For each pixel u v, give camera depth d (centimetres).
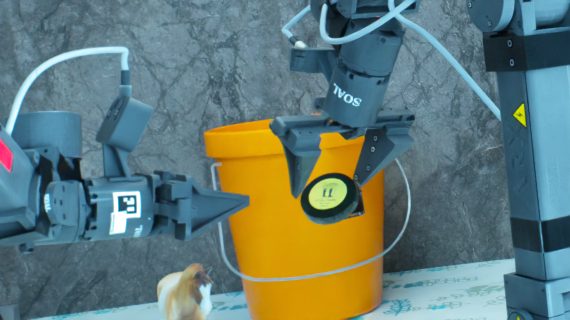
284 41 187.0
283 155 154.3
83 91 185.2
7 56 184.3
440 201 189.2
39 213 95.9
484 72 189.3
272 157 154.5
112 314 181.6
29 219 94.4
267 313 159.0
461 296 166.7
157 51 185.8
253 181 155.8
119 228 107.0
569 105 90.6
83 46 185.0
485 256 189.9
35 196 95.8
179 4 185.8
